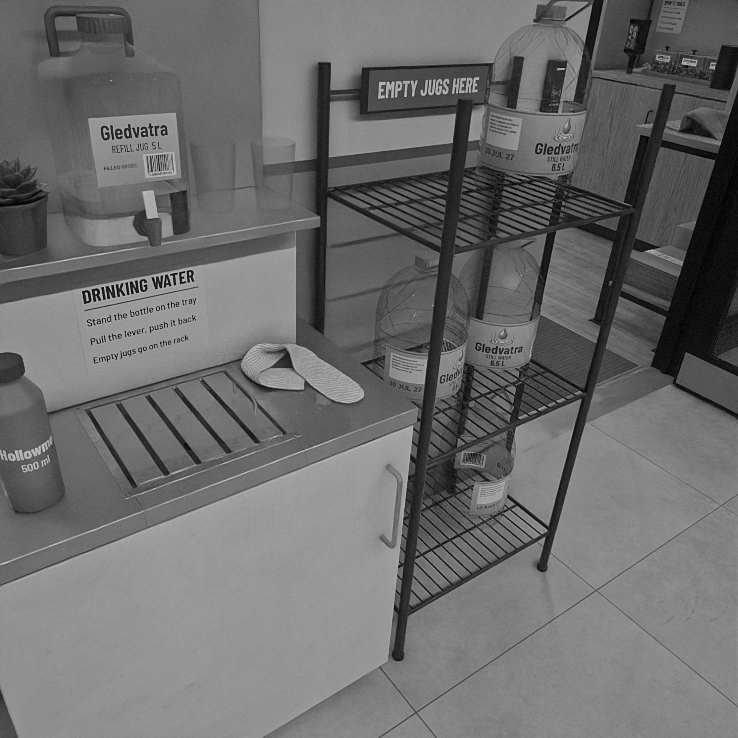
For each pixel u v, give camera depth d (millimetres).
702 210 2441
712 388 2530
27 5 899
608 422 2421
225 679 1131
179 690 1073
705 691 1523
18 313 940
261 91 1158
